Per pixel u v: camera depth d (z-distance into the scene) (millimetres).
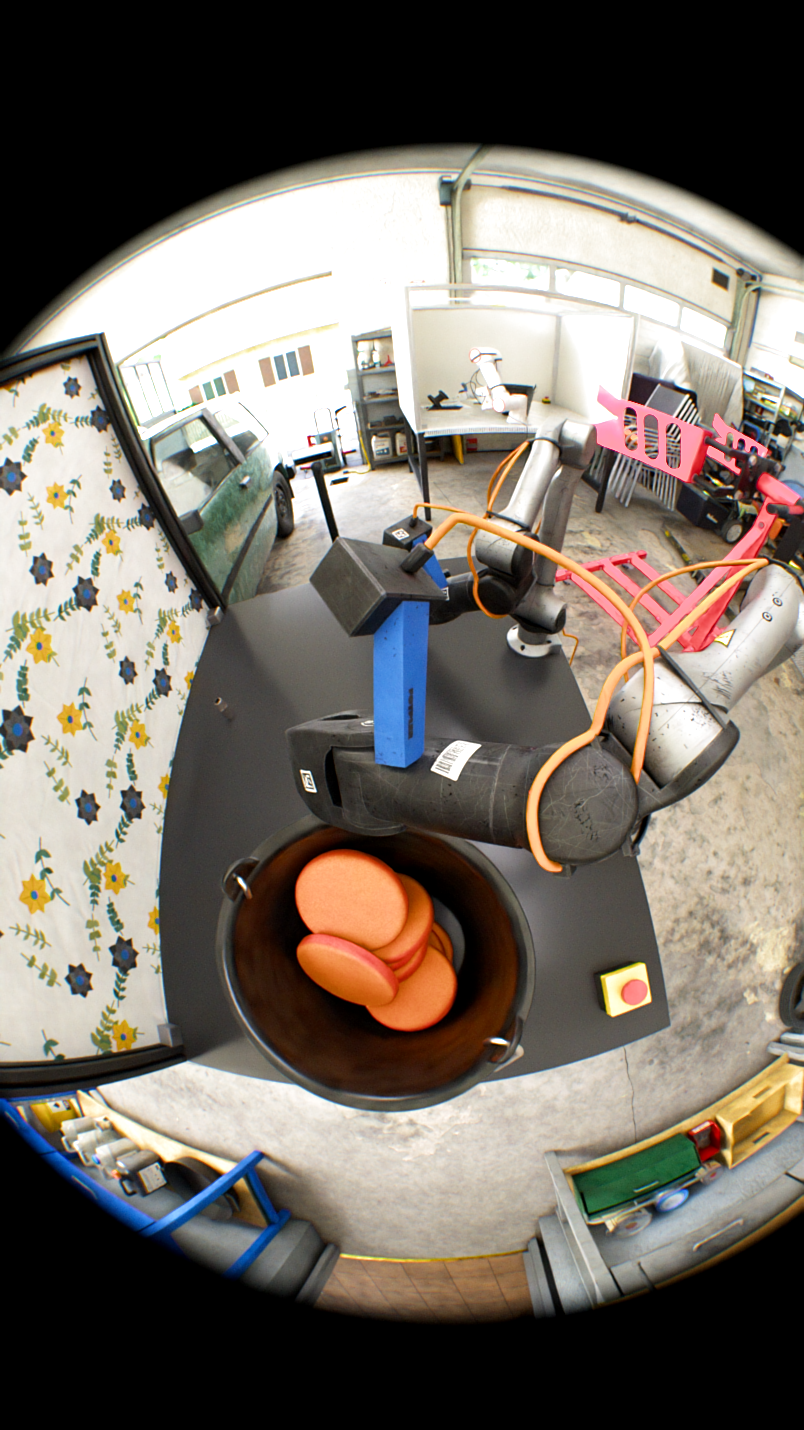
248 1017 237
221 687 760
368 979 333
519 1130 740
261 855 316
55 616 319
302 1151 647
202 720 716
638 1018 410
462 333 1788
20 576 222
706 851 1239
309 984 361
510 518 402
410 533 487
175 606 699
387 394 2523
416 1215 479
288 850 334
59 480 241
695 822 1305
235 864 286
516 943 279
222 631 861
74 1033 176
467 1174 625
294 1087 823
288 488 2403
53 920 243
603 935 489
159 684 639
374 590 158
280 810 610
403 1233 399
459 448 2956
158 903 508
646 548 2297
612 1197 352
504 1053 205
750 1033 792
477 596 498
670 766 167
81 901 316
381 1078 237
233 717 715
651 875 1218
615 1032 403
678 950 1056
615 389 1645
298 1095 805
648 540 2364
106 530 411
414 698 205
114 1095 549
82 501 319
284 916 364
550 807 179
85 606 392
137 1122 498
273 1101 773
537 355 2017
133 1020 309
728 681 170
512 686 725
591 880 536
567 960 474
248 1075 358
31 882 225
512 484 2826
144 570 561
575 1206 330
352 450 3607
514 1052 204
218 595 863
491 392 1761
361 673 755
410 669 195
